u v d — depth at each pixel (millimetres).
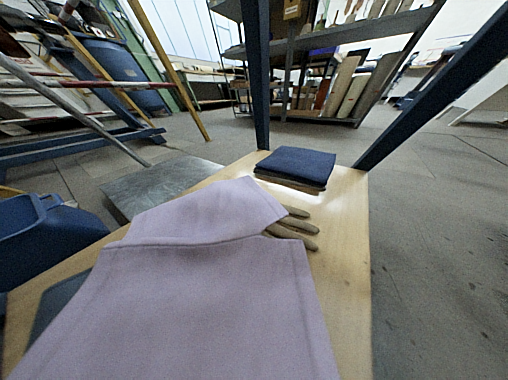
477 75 151
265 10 205
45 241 287
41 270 304
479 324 232
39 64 891
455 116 1696
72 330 106
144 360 95
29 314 126
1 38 539
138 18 549
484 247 339
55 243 302
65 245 319
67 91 1792
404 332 227
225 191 246
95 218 435
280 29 1342
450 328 229
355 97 1169
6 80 399
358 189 265
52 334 104
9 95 1250
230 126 1607
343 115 1324
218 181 281
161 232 193
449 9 2631
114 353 99
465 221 405
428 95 180
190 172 585
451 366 198
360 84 1081
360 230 189
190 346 102
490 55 138
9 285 273
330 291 134
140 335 105
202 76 2504
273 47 1194
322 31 940
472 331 225
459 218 414
